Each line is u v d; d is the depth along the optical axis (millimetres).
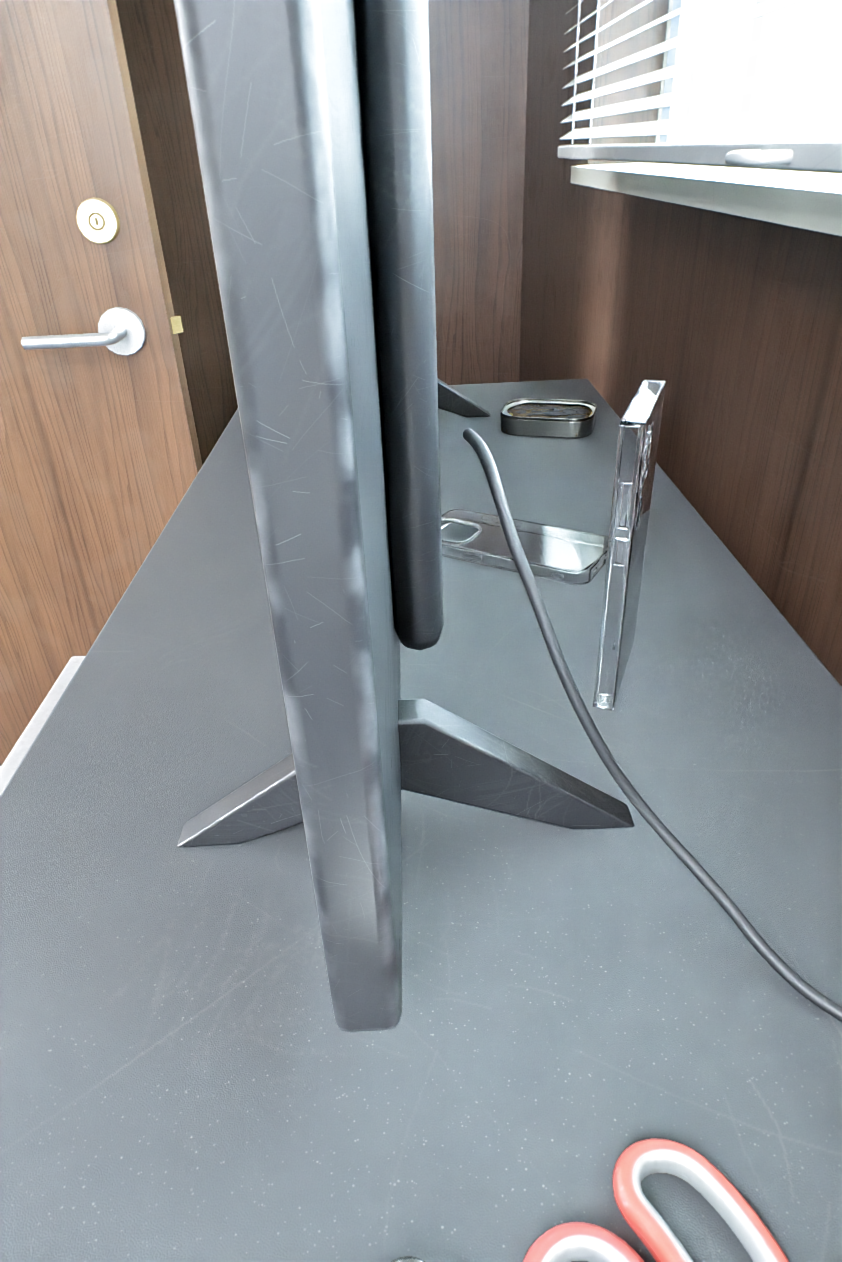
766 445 646
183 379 1205
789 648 505
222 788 416
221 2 117
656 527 670
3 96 992
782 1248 234
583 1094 275
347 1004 244
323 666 179
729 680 478
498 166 1814
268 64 121
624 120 1182
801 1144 258
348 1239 241
